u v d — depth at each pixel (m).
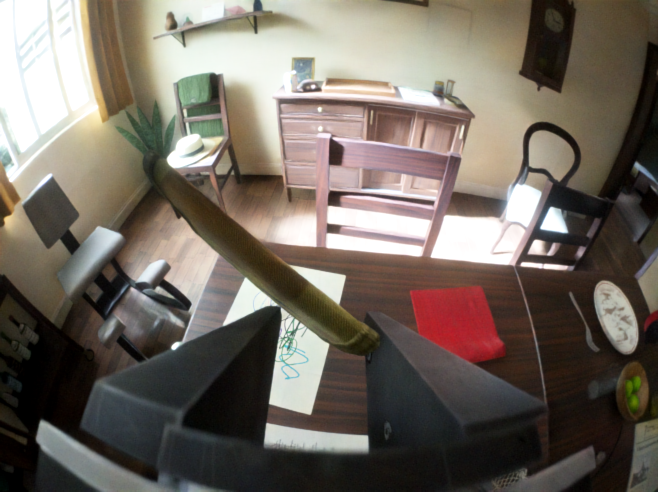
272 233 1.758
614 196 2.223
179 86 1.455
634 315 0.424
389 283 0.578
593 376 0.369
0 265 0.708
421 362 0.059
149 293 1.392
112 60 1.179
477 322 0.501
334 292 0.565
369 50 1.390
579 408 0.331
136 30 1.224
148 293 1.393
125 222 1.879
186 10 1.174
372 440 0.082
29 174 0.873
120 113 1.582
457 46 1.244
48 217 0.837
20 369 0.683
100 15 0.859
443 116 1.323
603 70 0.878
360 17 1.225
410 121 1.412
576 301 0.514
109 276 1.511
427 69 1.417
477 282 0.573
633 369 0.309
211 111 1.678
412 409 0.052
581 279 0.560
